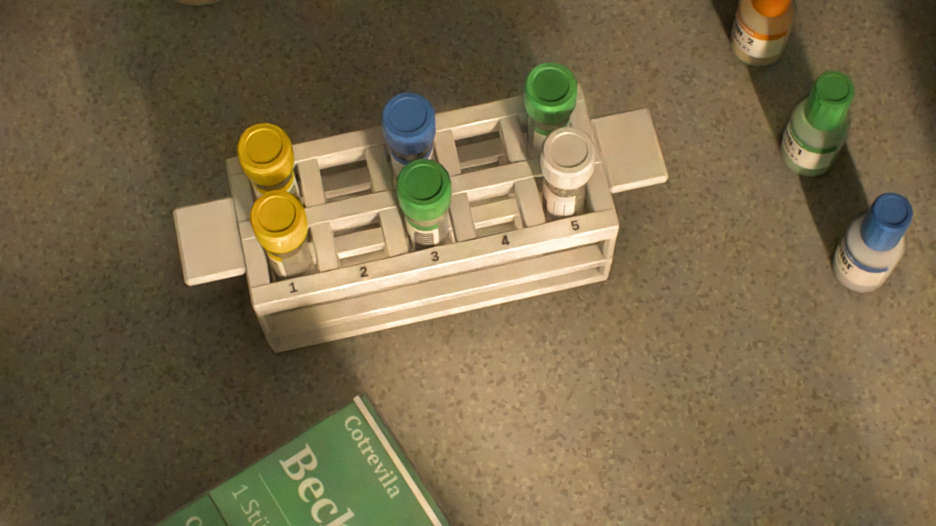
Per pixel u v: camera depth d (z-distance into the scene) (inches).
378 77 28.89
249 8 29.38
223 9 29.38
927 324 27.27
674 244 27.79
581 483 26.47
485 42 29.09
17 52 29.16
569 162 23.89
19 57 29.13
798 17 29.18
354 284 25.06
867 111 28.56
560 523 26.26
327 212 25.44
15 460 26.70
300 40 29.15
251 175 24.16
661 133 28.47
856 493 26.35
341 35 29.17
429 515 23.08
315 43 29.13
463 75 28.88
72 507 26.44
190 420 26.89
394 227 25.36
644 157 25.69
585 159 23.88
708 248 27.76
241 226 25.38
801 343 27.19
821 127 26.63
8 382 27.14
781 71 28.83
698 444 26.65
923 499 26.29
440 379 27.07
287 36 29.18
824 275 27.58
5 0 29.52
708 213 27.97
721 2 29.30
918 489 26.35
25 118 28.73
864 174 28.17
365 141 25.82
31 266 27.82
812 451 26.59
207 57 29.07
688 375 27.04
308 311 26.41
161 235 27.97
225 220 25.44
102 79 28.96
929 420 26.72
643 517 26.27
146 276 27.73
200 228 25.40
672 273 27.62
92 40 29.22
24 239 27.98
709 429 26.73
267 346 27.30
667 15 29.22
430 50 29.05
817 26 29.12
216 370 27.17
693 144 28.39
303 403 26.97
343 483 23.26
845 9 29.23
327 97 28.78
